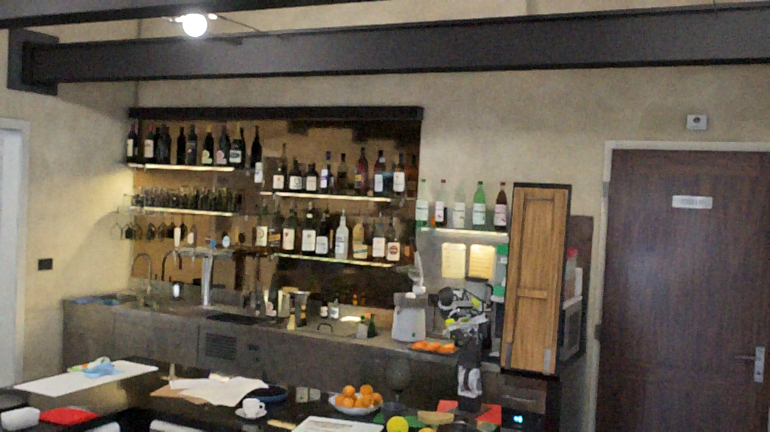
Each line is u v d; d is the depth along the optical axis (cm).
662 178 417.6
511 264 386.3
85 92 550.6
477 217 452.1
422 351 420.7
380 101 500.4
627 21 331.0
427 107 485.4
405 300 443.8
